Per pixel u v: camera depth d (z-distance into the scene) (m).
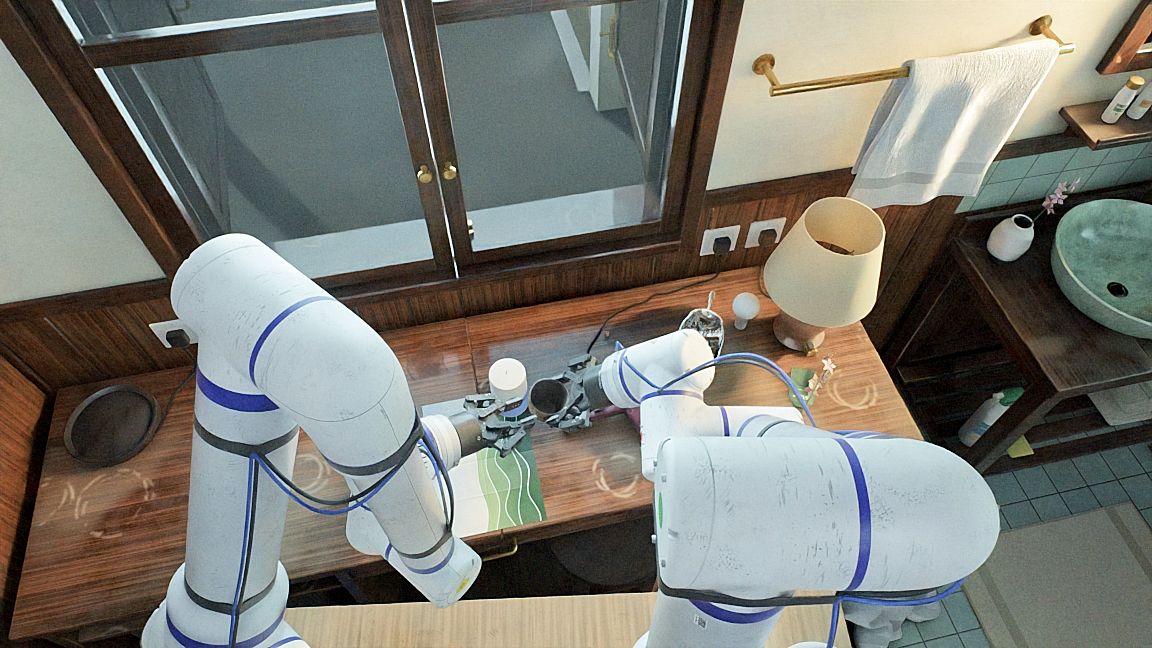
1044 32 1.405
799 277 1.455
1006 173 1.762
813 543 0.559
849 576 0.570
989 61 1.342
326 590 1.543
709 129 1.438
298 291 0.769
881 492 0.565
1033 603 2.087
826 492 0.565
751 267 1.814
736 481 0.570
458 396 1.609
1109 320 1.643
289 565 1.402
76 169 1.220
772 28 1.294
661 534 0.612
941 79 1.339
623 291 1.772
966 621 2.066
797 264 1.450
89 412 1.569
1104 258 1.835
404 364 1.655
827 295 1.444
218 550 0.934
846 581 0.574
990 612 2.074
